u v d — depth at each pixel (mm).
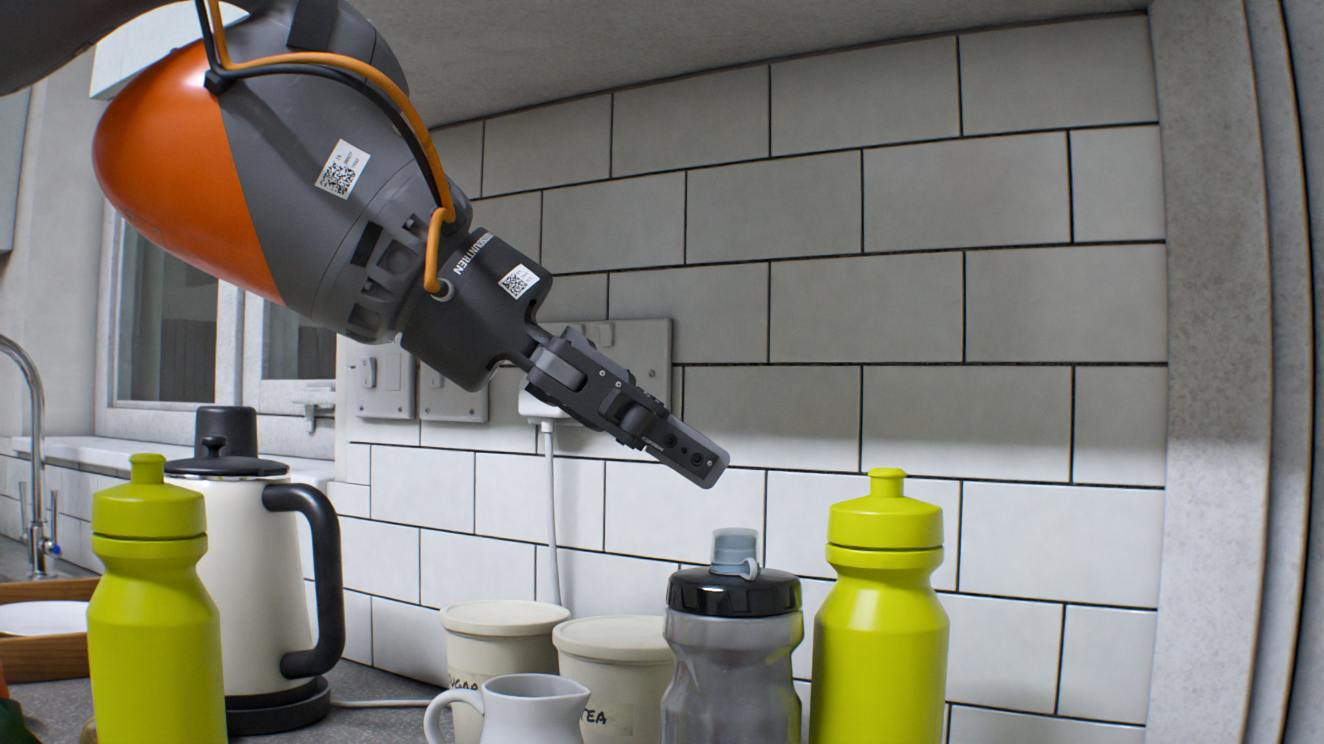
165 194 505
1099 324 661
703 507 845
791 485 798
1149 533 639
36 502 1428
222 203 507
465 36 769
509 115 977
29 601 1169
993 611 702
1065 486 675
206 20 481
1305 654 601
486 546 987
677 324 861
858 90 766
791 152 800
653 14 723
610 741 739
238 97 499
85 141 1834
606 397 545
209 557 846
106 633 493
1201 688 605
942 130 727
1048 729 674
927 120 734
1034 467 687
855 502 581
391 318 541
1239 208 596
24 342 1755
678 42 784
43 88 1768
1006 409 700
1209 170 608
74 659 939
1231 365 601
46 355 1794
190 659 507
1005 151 699
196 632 512
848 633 561
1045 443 683
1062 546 674
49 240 1788
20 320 1769
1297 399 590
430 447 1043
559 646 759
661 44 789
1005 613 697
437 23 737
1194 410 616
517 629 798
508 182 976
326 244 516
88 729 675
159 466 525
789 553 798
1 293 1852
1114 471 654
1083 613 664
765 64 814
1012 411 697
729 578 552
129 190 508
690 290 854
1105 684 652
